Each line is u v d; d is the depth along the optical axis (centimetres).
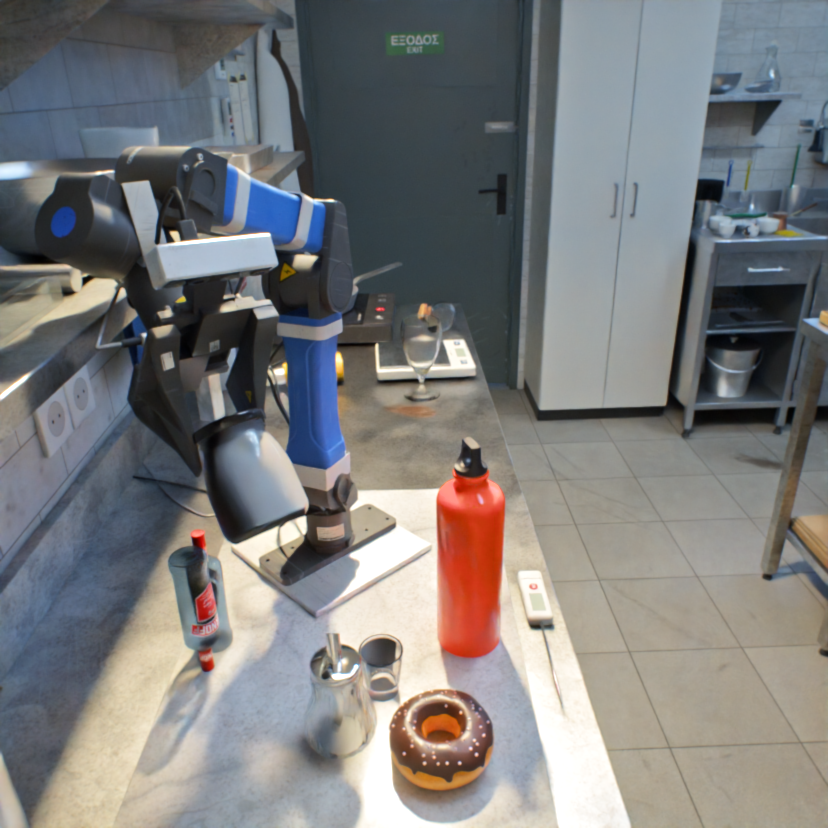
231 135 213.8
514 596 94.6
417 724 68.7
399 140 335.1
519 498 116.7
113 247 53.5
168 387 53.4
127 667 84.8
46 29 86.3
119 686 82.2
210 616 76.8
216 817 64.5
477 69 323.0
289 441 90.4
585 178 296.4
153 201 56.2
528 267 356.6
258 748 71.1
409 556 97.7
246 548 100.4
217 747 71.4
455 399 153.5
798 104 328.2
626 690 194.6
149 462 131.2
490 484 76.0
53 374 48.8
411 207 348.2
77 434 110.3
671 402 364.6
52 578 95.9
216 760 70.0
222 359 62.4
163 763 69.8
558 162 293.5
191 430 55.1
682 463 307.2
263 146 165.9
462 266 360.9
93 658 86.3
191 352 56.9
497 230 354.0
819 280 296.9
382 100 327.7
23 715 78.7
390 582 94.2
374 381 163.9
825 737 179.3
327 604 89.1
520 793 65.9
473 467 73.1
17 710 79.4
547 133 303.1
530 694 76.5
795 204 334.2
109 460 115.9
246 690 78.0
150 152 59.4
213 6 127.0
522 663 80.5
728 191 338.6
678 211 303.1
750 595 228.6
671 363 332.6
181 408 54.4
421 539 101.2
